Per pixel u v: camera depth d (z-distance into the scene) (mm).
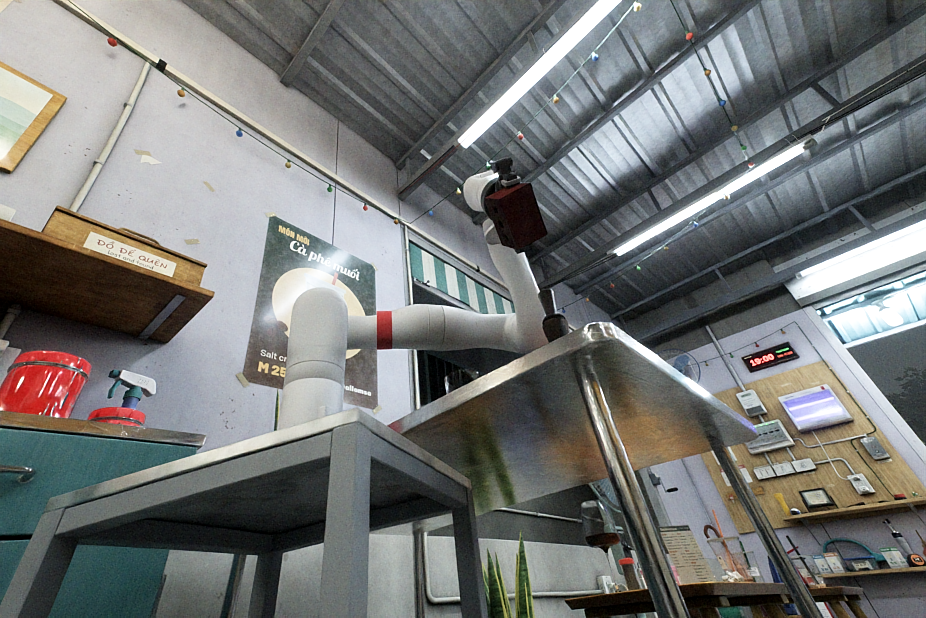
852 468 3503
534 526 3623
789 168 3494
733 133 3073
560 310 3886
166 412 1248
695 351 4494
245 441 480
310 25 2263
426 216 2890
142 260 1153
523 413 721
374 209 2474
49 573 497
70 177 1385
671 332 4717
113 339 1247
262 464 459
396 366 1982
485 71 2512
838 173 3620
